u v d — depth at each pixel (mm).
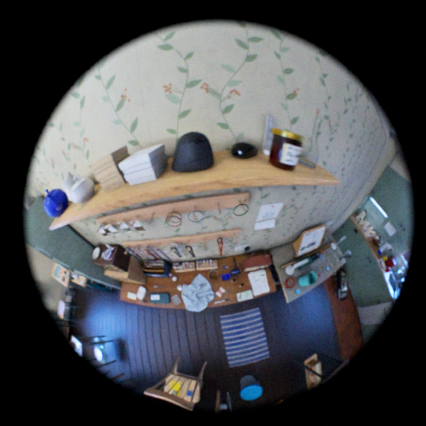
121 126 167
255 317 1093
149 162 156
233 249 892
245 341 849
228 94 173
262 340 823
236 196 437
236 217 569
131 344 599
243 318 1103
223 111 212
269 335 862
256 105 198
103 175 153
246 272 891
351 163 334
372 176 419
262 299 1273
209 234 624
